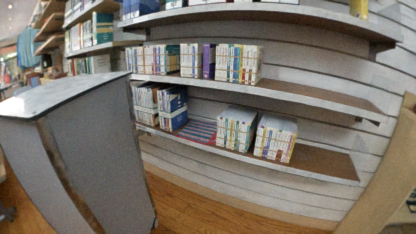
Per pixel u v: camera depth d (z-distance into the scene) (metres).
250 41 0.647
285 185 0.806
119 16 0.922
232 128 0.624
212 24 0.688
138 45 0.889
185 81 0.616
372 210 0.450
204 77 0.601
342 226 0.663
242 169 0.893
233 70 0.544
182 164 1.096
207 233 0.846
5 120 0.212
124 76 0.508
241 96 0.753
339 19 0.321
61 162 0.255
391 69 0.394
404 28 0.293
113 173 0.475
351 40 0.454
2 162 0.596
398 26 0.309
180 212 0.981
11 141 0.239
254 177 0.876
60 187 0.270
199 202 1.068
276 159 0.585
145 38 0.874
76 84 0.399
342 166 0.523
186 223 0.905
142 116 0.834
